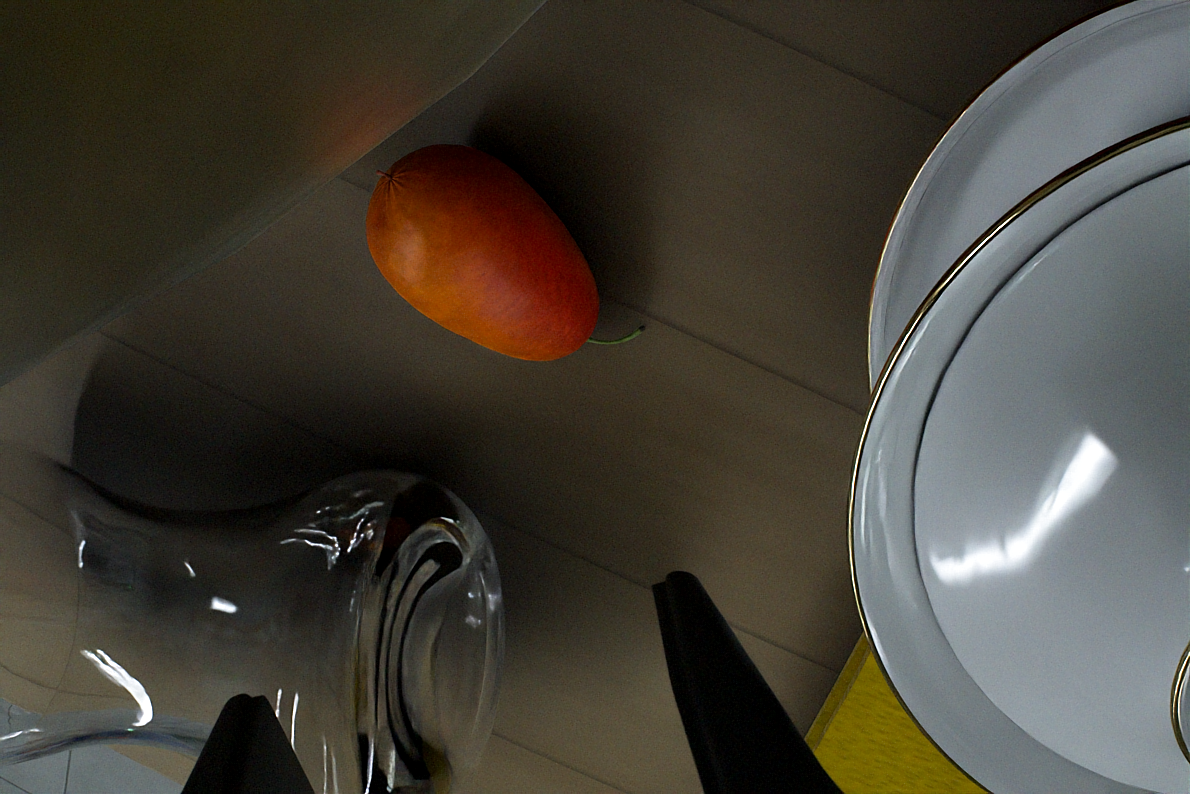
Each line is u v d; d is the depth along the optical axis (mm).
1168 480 142
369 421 252
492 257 202
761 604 251
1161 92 175
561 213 224
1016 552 156
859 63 201
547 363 238
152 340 255
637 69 209
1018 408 150
